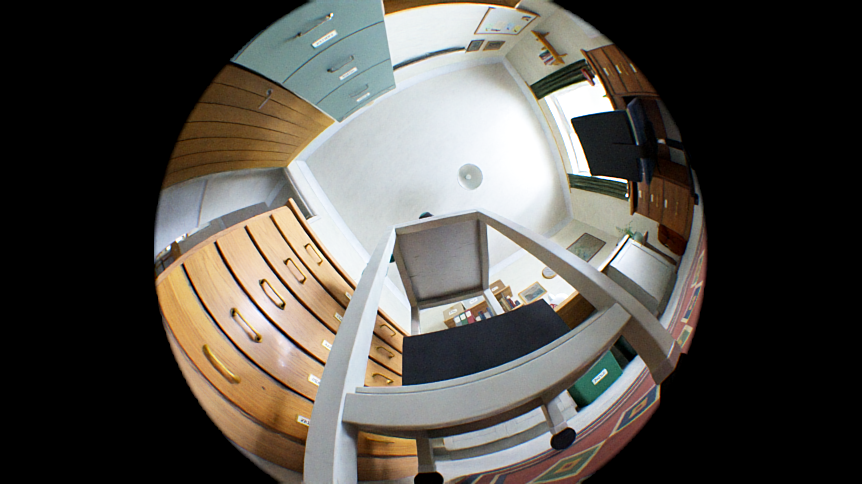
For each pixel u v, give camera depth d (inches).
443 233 25.21
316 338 14.83
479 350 7.23
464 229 25.28
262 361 6.97
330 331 18.16
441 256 26.76
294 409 6.35
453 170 77.71
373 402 3.61
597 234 68.09
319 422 2.48
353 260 79.47
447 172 77.90
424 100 60.56
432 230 24.84
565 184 82.63
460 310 81.62
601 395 11.53
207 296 4.05
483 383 3.83
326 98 19.05
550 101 50.81
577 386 18.68
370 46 10.94
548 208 90.71
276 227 16.75
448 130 68.73
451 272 28.20
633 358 11.65
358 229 84.97
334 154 66.86
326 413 2.90
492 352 6.91
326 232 68.26
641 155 8.07
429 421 2.96
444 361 7.08
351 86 20.05
